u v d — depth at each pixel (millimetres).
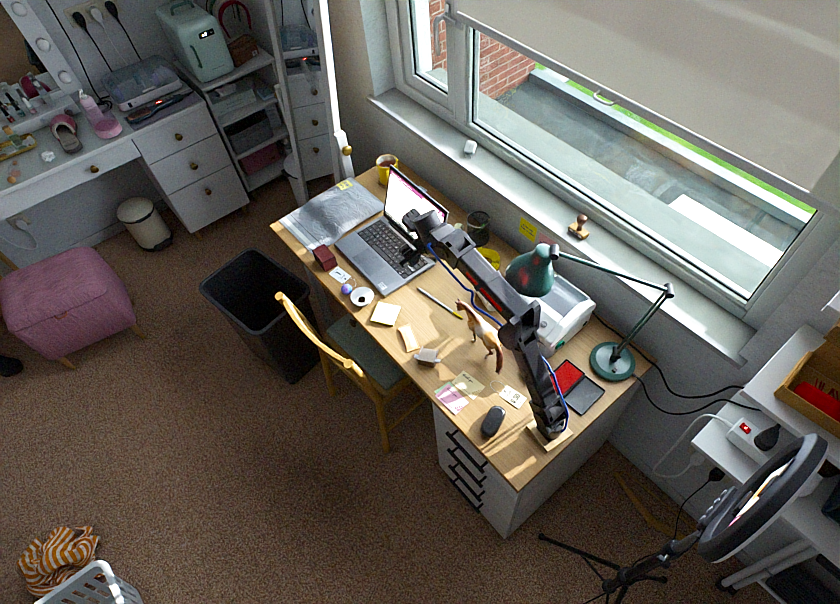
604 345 1564
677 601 1827
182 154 2512
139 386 2418
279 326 2043
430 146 1915
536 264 1212
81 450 2248
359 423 2265
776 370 1068
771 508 694
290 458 2188
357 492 2094
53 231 2773
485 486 1695
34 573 1877
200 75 2427
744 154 1065
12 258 2723
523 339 1204
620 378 1504
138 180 2900
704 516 906
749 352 1320
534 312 1161
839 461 957
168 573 1952
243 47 2536
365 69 2024
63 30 2218
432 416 2269
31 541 2040
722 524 873
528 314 1228
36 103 2330
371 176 2084
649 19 1062
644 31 1084
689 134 1128
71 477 2181
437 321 1667
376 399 1809
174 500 2108
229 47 2507
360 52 1981
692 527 1953
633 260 1544
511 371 1552
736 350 1355
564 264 1727
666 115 1154
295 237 1908
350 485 2112
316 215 1943
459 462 1635
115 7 2319
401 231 1881
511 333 1166
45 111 2318
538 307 1164
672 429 1778
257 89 2778
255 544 1997
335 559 1955
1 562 2000
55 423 2327
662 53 1081
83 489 2150
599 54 1199
